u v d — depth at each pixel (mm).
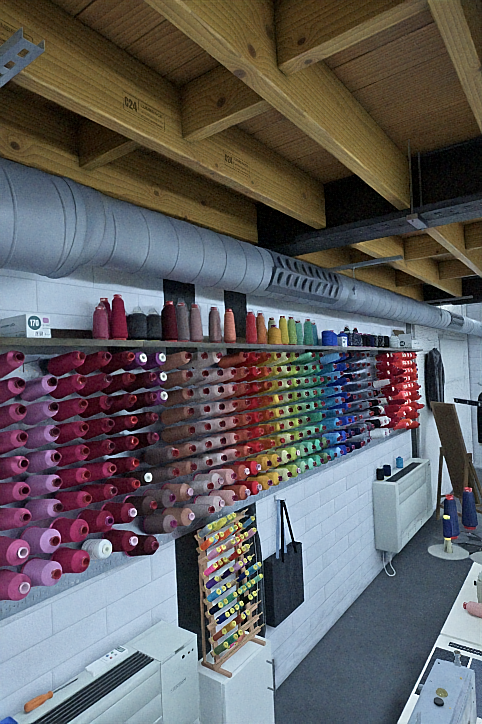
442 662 1273
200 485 1949
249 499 2456
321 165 1878
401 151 1786
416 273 3278
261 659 2169
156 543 1726
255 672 2126
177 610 2021
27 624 1475
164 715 1666
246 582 2267
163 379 1808
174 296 2084
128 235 1420
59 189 1212
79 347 1673
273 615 2522
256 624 2391
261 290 2131
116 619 1755
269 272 2078
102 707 1456
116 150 1368
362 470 3808
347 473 3560
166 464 1935
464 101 1458
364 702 2500
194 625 2101
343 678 2698
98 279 1753
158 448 1833
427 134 1661
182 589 2048
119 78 1137
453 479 5255
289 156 1785
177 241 1591
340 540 3408
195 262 1690
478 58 957
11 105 1296
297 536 2895
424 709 1100
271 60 1005
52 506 1371
